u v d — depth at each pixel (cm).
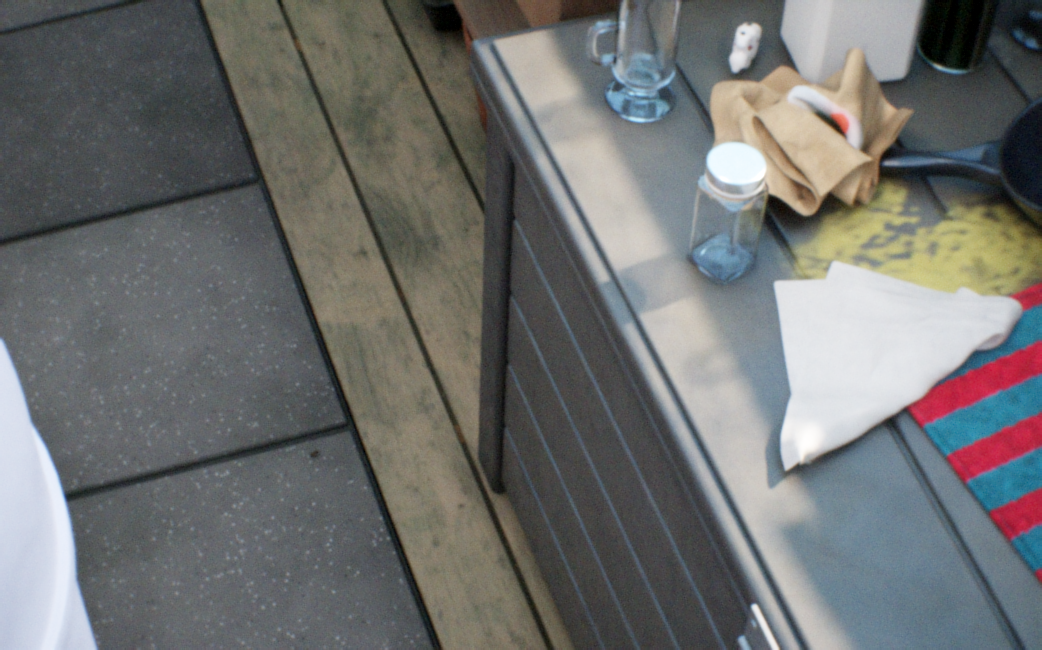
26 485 106.0
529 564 206.0
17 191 240.9
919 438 139.2
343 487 212.0
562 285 166.4
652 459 153.2
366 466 214.7
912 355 142.0
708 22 169.9
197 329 226.5
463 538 208.0
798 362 143.5
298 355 224.4
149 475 212.5
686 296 147.7
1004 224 154.5
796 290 148.3
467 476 213.6
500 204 177.2
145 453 214.0
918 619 128.6
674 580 155.3
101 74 256.4
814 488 135.9
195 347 224.6
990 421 139.9
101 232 236.6
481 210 241.2
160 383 220.8
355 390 221.1
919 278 149.9
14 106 251.8
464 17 226.0
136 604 200.5
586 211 153.4
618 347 147.3
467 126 251.4
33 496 107.6
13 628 105.0
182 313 228.1
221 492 210.8
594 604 182.7
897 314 145.5
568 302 165.9
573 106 161.7
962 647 127.2
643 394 144.0
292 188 242.6
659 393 142.1
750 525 133.6
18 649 106.4
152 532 206.8
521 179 170.9
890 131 154.9
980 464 137.2
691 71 165.3
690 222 153.0
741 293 148.1
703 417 139.9
